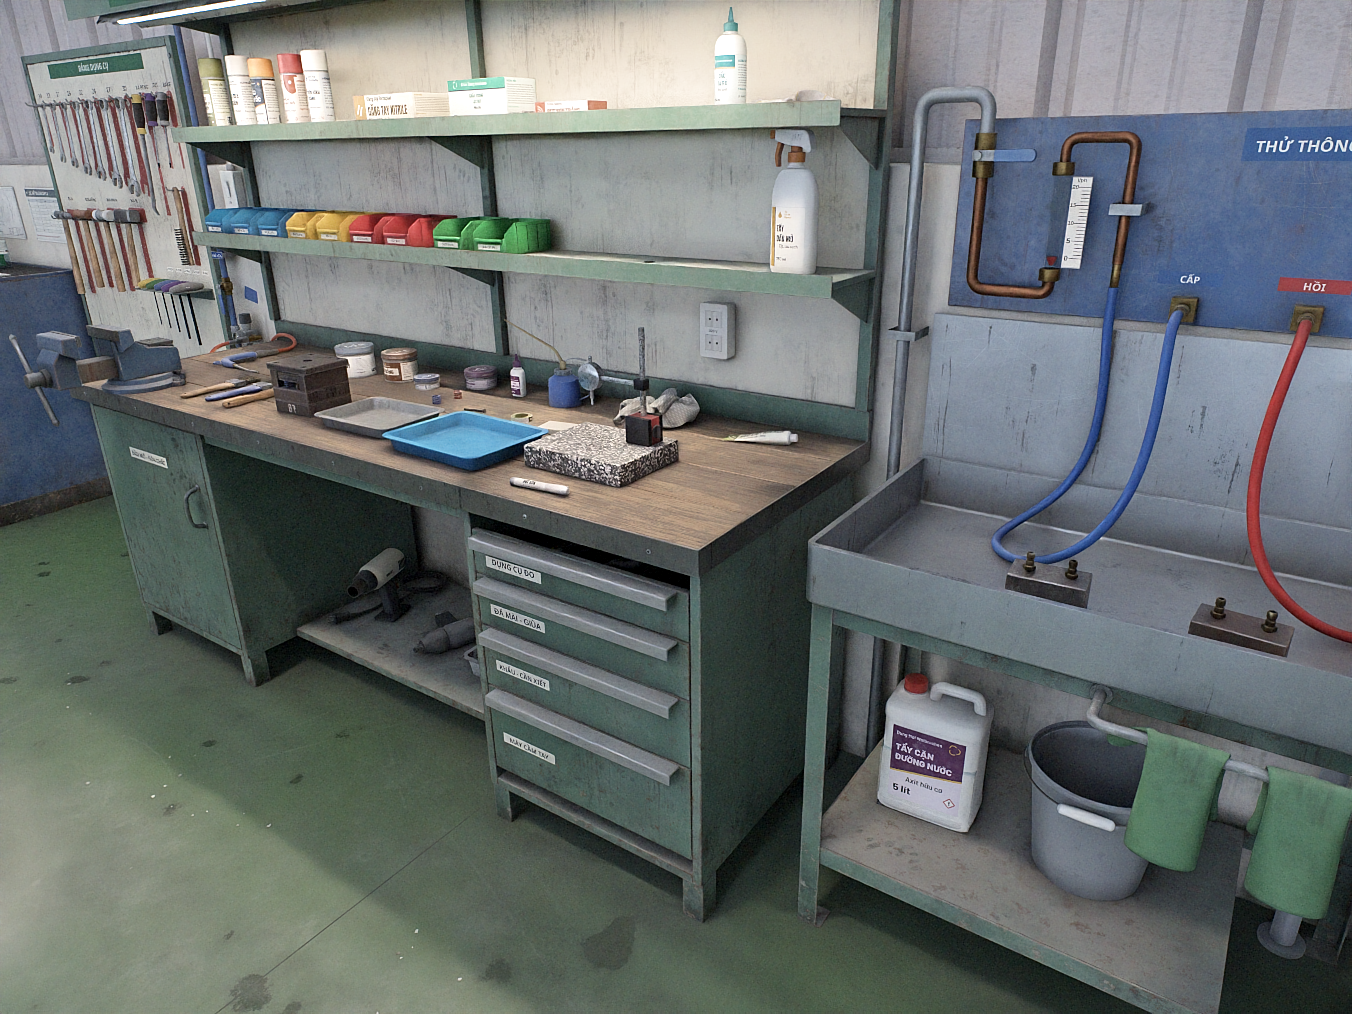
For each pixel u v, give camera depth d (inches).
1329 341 58.67
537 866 77.96
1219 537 64.71
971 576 63.73
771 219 70.80
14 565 136.62
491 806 85.14
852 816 71.81
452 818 83.69
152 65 120.54
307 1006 65.55
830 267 74.36
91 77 129.92
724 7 73.71
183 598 107.61
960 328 70.99
